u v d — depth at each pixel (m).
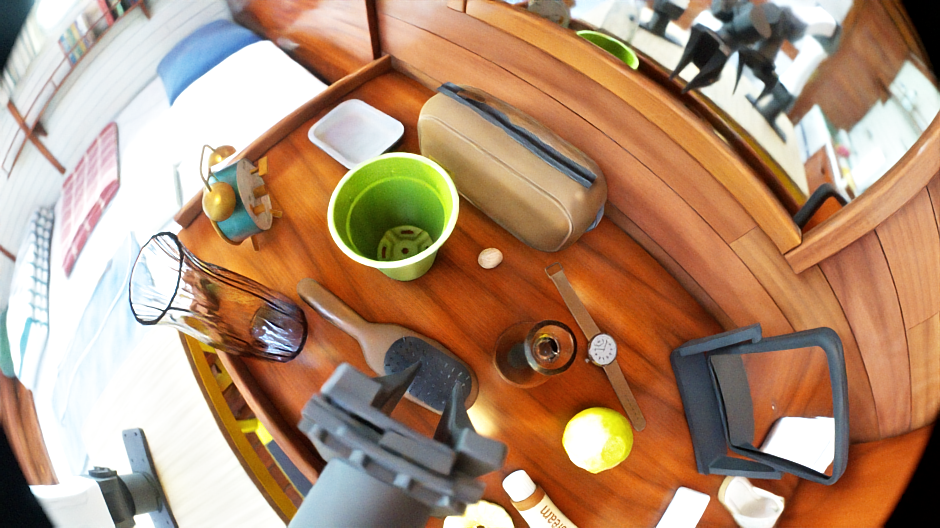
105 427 0.185
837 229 0.134
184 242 0.347
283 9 0.576
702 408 0.297
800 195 0.165
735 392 0.258
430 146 0.336
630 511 0.254
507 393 0.313
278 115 0.527
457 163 0.325
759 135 0.173
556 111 0.352
